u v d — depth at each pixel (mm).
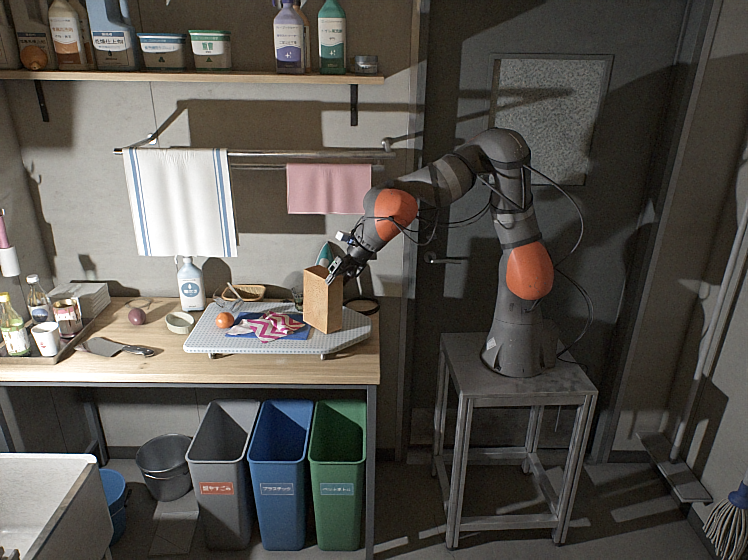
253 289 2110
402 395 2348
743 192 1903
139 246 1783
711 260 2077
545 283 1696
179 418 2399
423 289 2238
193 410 2382
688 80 1821
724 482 1987
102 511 1649
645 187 2060
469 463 2495
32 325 1864
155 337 1842
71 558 1478
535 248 1685
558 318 2297
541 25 1832
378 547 2070
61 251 2071
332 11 1577
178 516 2180
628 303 2209
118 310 2025
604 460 2504
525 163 1556
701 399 2129
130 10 1732
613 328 2318
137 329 1892
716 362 2040
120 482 2120
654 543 2105
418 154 1920
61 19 1582
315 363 1706
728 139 1908
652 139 1991
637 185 2061
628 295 2209
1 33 1618
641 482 2402
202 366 1680
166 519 2166
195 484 1895
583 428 1849
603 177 2048
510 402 1786
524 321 1816
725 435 1984
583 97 1950
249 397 2354
